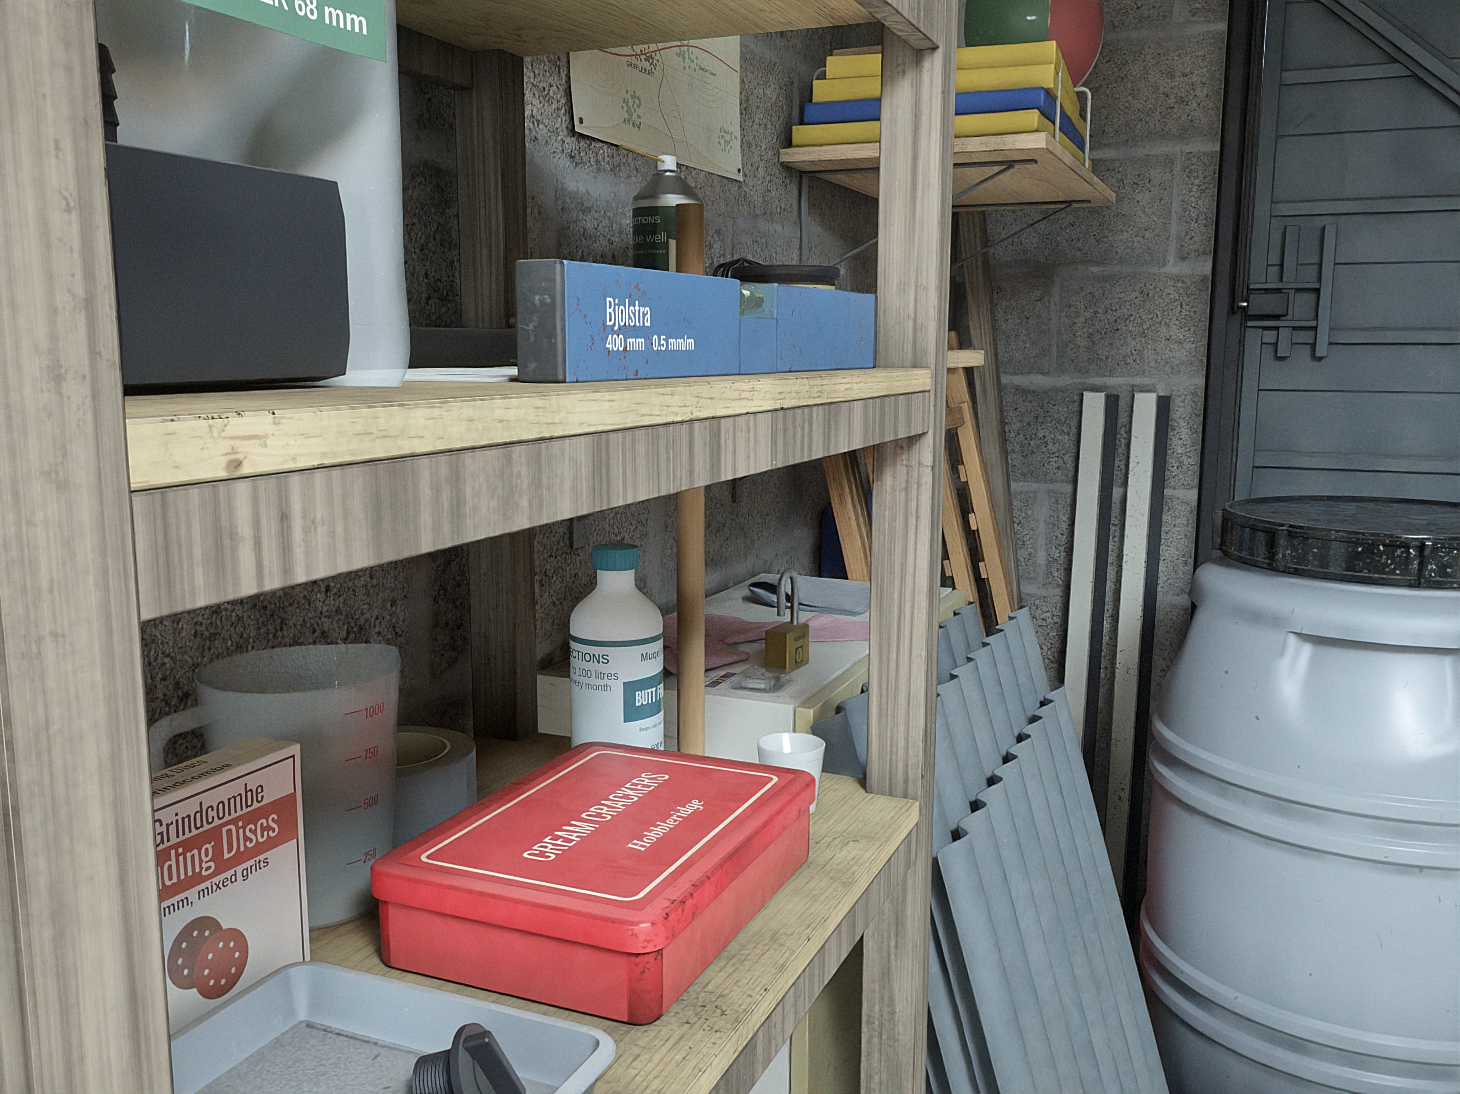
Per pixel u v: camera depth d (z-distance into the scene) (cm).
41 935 25.9
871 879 84.2
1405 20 234.5
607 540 135.9
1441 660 155.8
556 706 122.6
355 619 99.0
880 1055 99.2
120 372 26.8
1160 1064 161.6
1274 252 248.6
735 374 67.3
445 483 38.0
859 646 134.7
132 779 27.7
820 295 77.3
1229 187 243.5
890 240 89.6
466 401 38.7
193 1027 57.5
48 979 26.1
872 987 98.6
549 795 79.1
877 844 86.5
